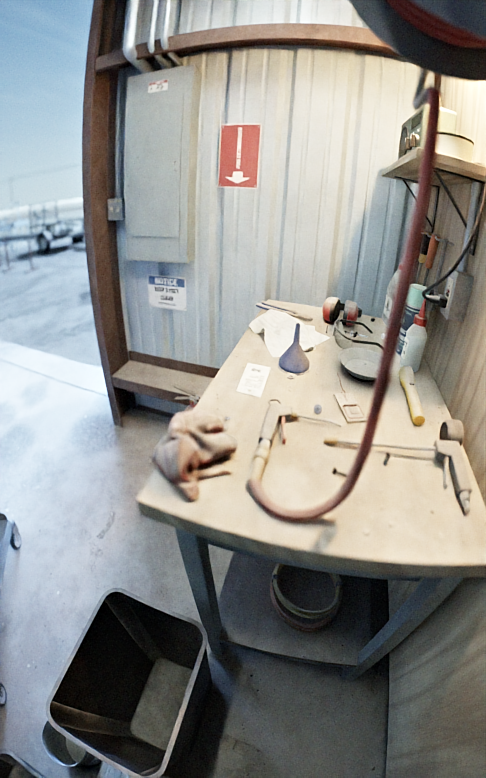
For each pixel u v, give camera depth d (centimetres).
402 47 29.7
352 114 111.8
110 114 124.2
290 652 72.4
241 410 64.1
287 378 76.4
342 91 105.9
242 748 55.5
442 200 85.5
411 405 66.0
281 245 140.5
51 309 346.2
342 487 41.2
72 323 312.6
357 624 80.3
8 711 41.3
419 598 47.7
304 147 119.7
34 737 38.5
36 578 90.2
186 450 43.9
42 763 32.2
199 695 54.3
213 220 142.0
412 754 31.3
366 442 39.0
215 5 95.2
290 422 62.1
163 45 90.1
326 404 68.3
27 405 184.3
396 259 131.4
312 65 103.5
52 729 40.1
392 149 112.0
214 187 135.4
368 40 80.3
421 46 29.0
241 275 148.7
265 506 42.9
